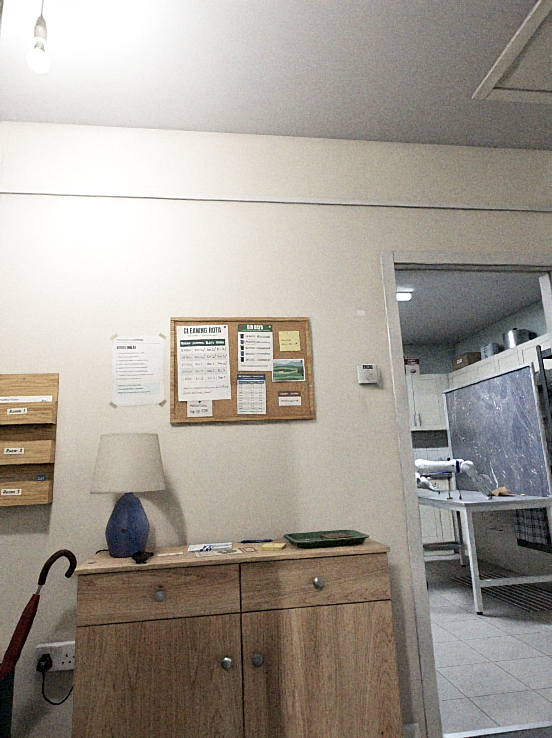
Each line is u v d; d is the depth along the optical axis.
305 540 1.746
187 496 1.864
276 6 1.632
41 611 1.712
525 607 3.395
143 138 2.171
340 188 2.254
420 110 2.147
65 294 1.970
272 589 1.510
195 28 1.700
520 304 4.965
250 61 1.848
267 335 2.039
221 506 1.873
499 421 4.196
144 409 1.913
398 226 2.253
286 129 2.230
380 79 1.963
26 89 1.934
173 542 1.821
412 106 2.121
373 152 2.323
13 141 2.083
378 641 1.519
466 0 1.641
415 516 1.953
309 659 1.481
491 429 4.317
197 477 1.885
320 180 2.249
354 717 1.463
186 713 1.404
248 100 2.044
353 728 1.456
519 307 5.064
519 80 1.993
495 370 5.080
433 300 4.718
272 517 1.891
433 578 4.362
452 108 2.144
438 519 5.413
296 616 1.502
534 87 2.035
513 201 2.372
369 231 2.226
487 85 1.999
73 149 2.113
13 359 1.886
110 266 2.021
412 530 1.939
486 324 5.656
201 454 1.906
